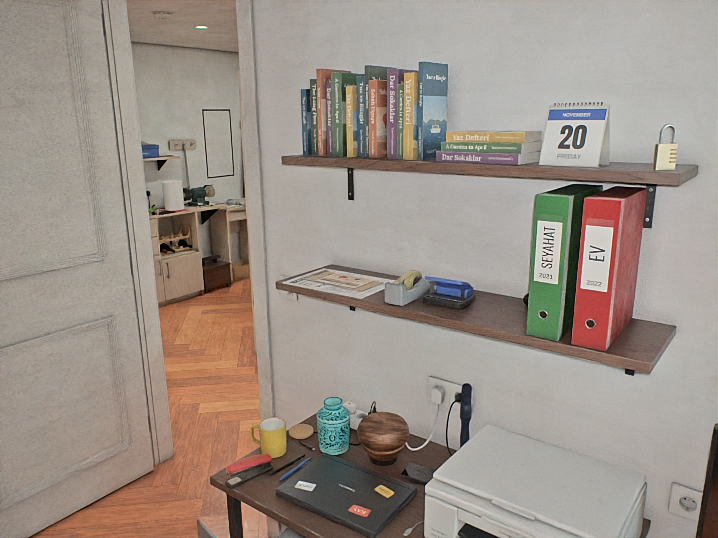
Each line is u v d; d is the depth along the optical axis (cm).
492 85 154.2
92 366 267.7
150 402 300.9
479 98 157.1
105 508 275.4
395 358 193.7
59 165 242.7
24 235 235.8
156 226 548.0
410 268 182.4
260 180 212.7
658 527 152.8
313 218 202.3
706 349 136.9
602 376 153.1
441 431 188.7
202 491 287.1
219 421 352.9
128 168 271.6
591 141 126.4
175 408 369.4
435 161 147.6
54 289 249.0
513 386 169.5
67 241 250.0
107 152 258.7
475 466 145.0
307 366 220.0
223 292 612.6
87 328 261.8
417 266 180.7
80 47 242.7
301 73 191.9
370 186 184.9
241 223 674.9
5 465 243.2
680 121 130.3
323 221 199.8
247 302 578.6
